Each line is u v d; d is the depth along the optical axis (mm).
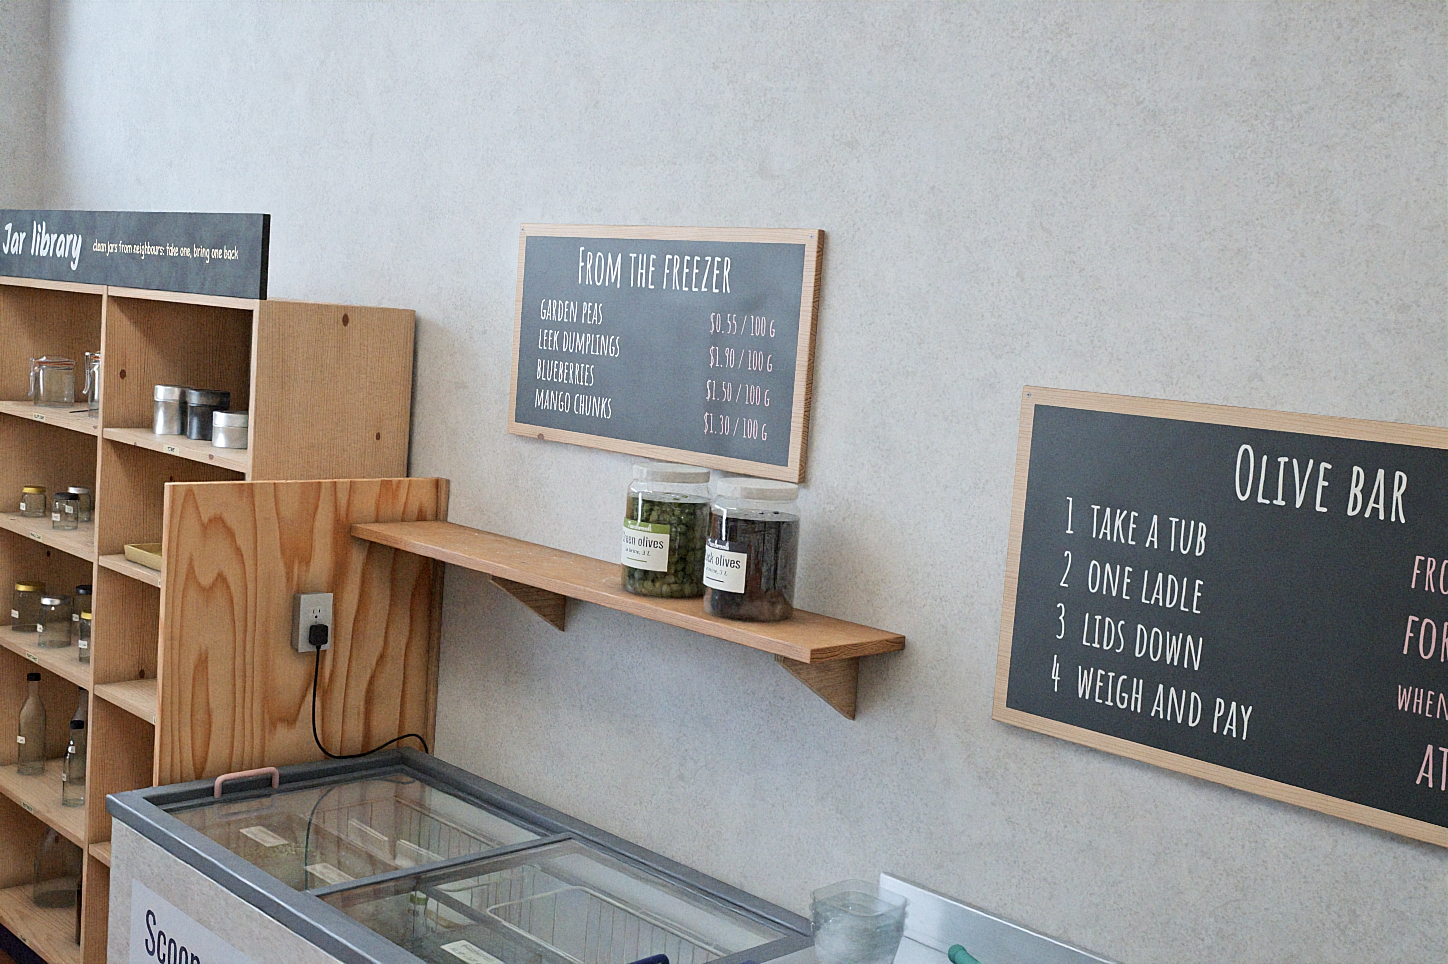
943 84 2443
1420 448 1923
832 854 2636
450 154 3362
